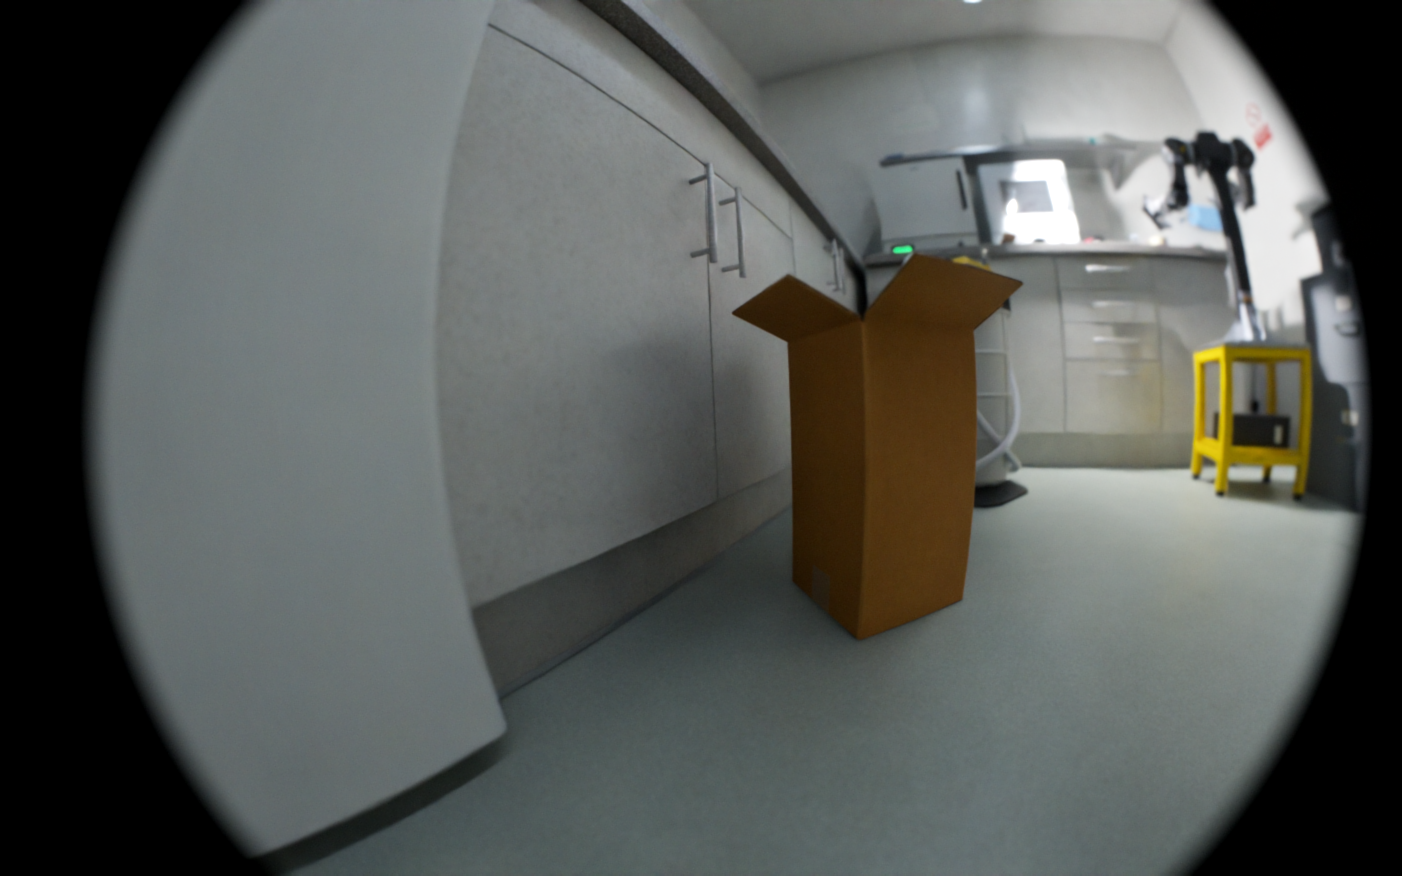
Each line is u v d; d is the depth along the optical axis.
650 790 0.247
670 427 0.528
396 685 0.182
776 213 0.865
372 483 0.189
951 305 0.422
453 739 0.208
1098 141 1.206
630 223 0.448
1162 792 0.109
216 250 0.089
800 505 0.605
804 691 0.373
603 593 0.499
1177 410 0.958
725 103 0.585
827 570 0.531
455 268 0.267
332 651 0.149
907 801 0.212
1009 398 0.996
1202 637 0.239
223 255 0.094
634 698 0.369
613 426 0.437
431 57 0.173
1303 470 0.362
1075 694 0.265
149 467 0.063
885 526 0.451
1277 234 0.583
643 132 0.454
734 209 0.683
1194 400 0.909
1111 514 0.718
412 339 0.212
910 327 0.443
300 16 0.072
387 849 0.124
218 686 0.075
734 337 0.683
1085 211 1.454
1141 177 1.214
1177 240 1.170
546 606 0.417
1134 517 0.664
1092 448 1.220
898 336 0.438
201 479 0.093
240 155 0.084
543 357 0.353
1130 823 0.104
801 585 0.612
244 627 0.102
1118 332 1.075
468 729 0.221
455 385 0.276
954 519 0.489
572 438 0.386
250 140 0.086
